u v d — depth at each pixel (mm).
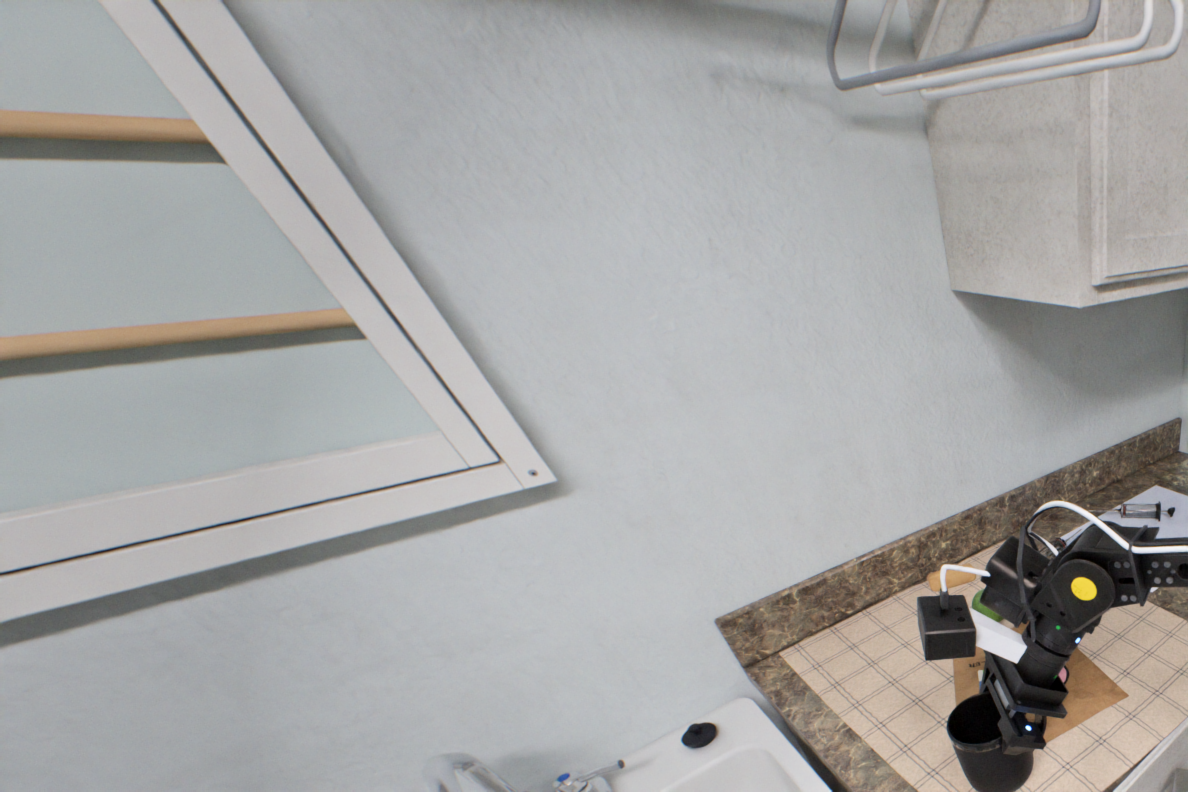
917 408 941
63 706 459
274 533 482
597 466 654
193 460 453
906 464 971
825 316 772
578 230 564
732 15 582
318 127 437
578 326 593
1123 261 740
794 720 797
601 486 664
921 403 943
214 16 376
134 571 440
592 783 750
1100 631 951
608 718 778
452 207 500
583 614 705
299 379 474
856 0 654
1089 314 1152
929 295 873
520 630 664
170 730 504
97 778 485
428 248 500
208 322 424
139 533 435
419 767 646
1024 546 524
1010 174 713
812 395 803
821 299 759
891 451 938
